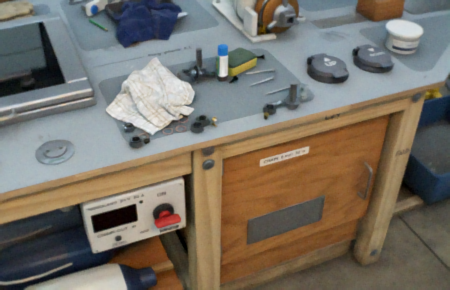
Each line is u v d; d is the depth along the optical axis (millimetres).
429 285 1821
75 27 1621
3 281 1566
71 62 1349
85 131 1189
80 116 1236
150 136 1175
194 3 1766
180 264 1780
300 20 1643
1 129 1194
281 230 1619
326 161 1528
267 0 1518
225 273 1674
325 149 1496
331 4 1775
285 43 1536
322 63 1378
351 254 1943
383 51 1440
